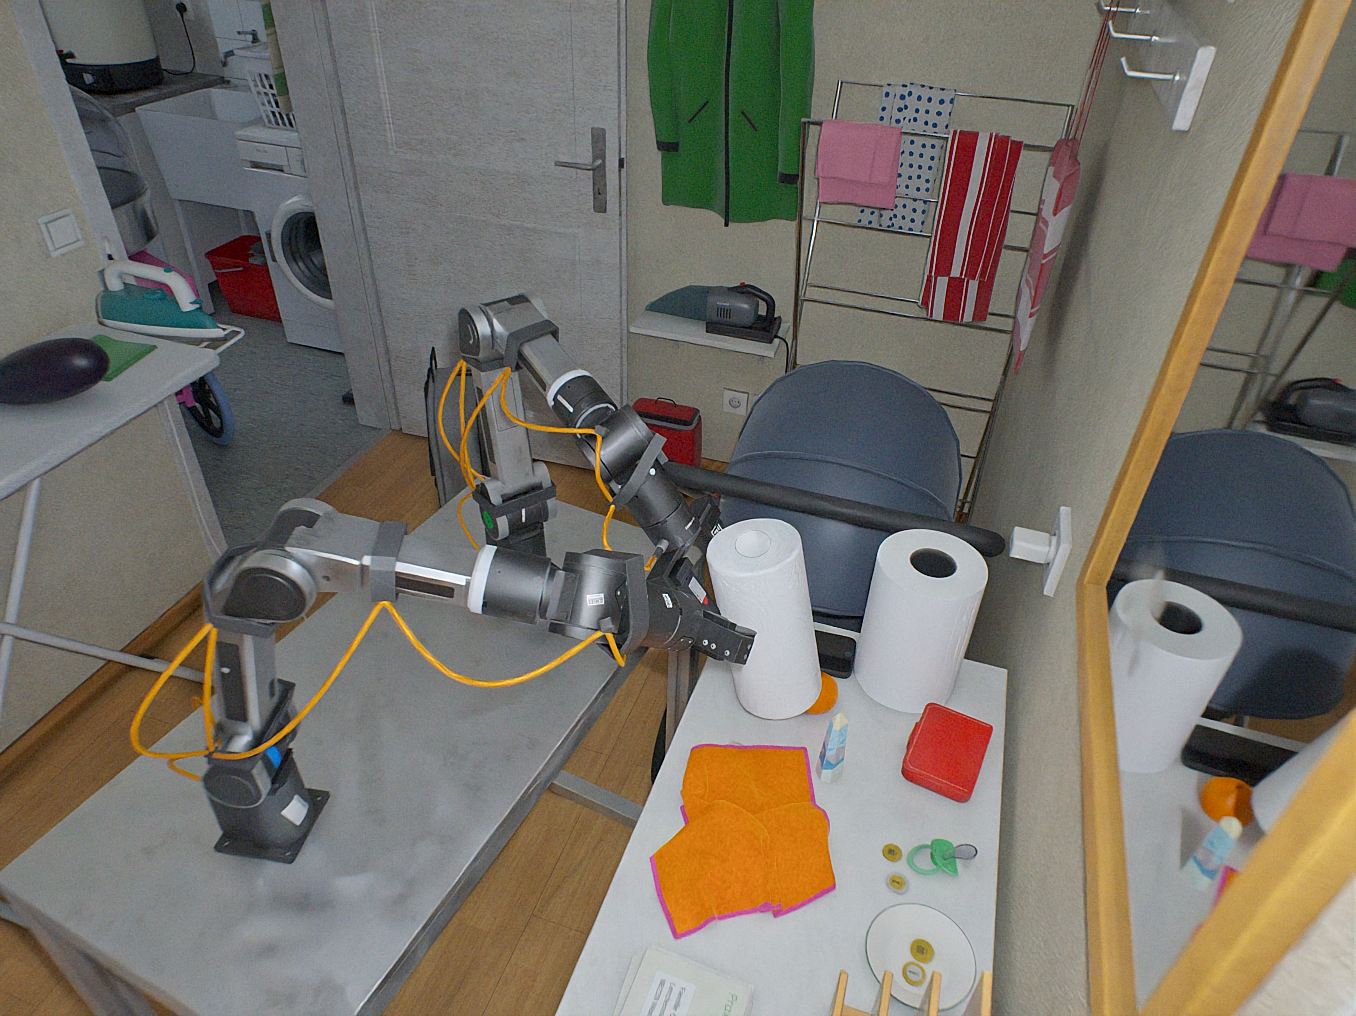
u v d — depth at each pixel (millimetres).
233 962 869
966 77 2193
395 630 1235
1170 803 540
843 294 2600
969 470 2792
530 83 2391
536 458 3126
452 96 2471
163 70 3737
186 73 3806
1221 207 764
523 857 1918
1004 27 2110
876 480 1389
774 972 899
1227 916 410
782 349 2760
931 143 2223
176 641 2384
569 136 2440
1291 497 466
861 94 2288
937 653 1112
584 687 1165
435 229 2723
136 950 874
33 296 1863
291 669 1172
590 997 874
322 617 1250
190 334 1908
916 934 928
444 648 1211
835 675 1218
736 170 2370
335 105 2604
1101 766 687
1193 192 873
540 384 1008
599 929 928
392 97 2522
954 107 2238
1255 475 522
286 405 3368
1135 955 541
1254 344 572
